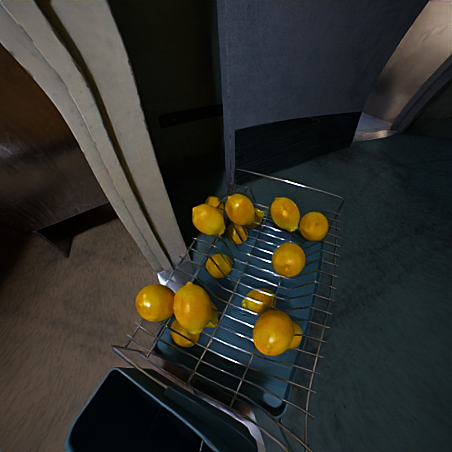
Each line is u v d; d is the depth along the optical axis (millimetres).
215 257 429
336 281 453
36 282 467
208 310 256
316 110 633
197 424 152
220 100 589
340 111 704
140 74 432
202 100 566
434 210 609
